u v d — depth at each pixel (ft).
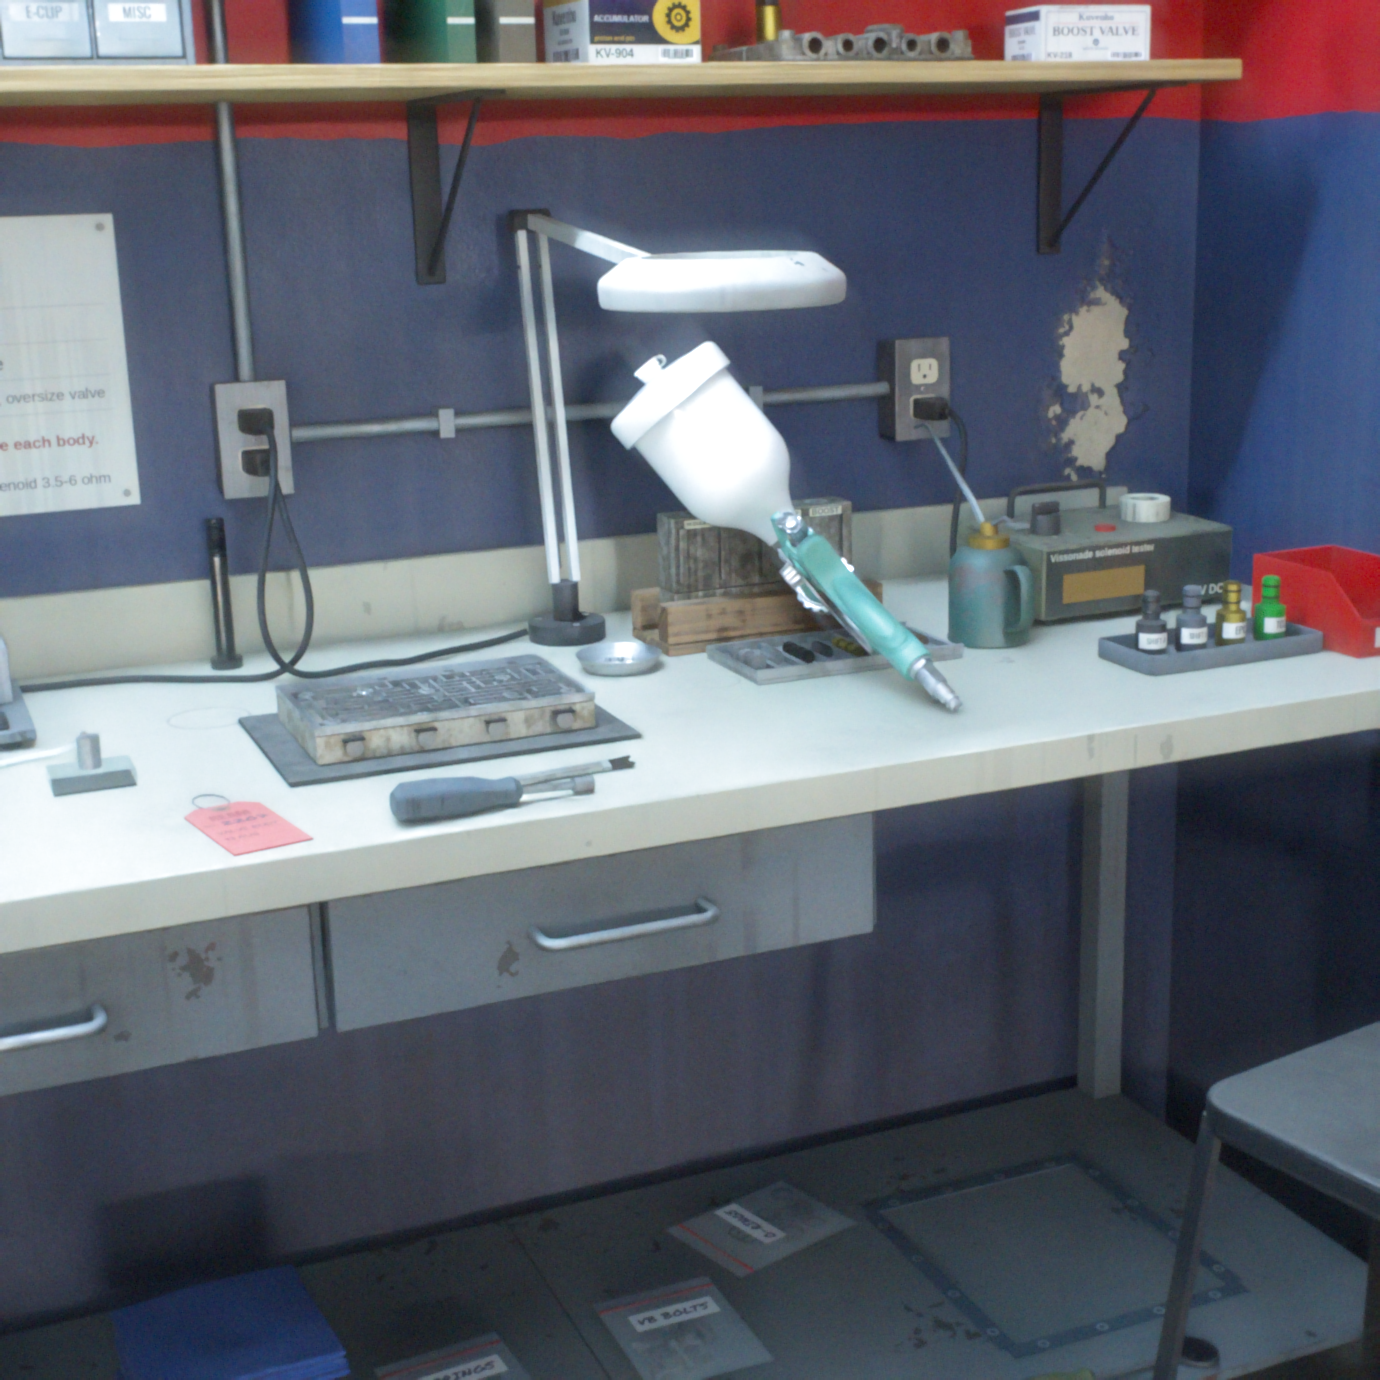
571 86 5.840
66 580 6.443
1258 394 7.611
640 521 7.184
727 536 6.514
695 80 5.978
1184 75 6.637
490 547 6.983
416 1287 7.007
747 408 6.251
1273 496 7.603
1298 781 7.674
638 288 4.967
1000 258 7.522
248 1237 7.203
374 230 6.581
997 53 7.328
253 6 6.278
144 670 6.467
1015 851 8.159
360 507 6.769
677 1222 7.391
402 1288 7.003
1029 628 6.699
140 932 4.595
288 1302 6.119
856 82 6.186
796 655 6.270
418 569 6.836
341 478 6.721
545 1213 7.482
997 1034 8.331
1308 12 7.100
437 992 4.919
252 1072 7.069
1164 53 7.604
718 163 6.999
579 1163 7.677
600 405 6.928
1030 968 8.322
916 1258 7.091
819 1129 8.083
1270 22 7.291
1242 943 8.127
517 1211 7.616
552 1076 7.546
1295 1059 5.312
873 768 5.218
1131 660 6.096
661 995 7.654
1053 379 7.731
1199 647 6.185
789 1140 8.037
